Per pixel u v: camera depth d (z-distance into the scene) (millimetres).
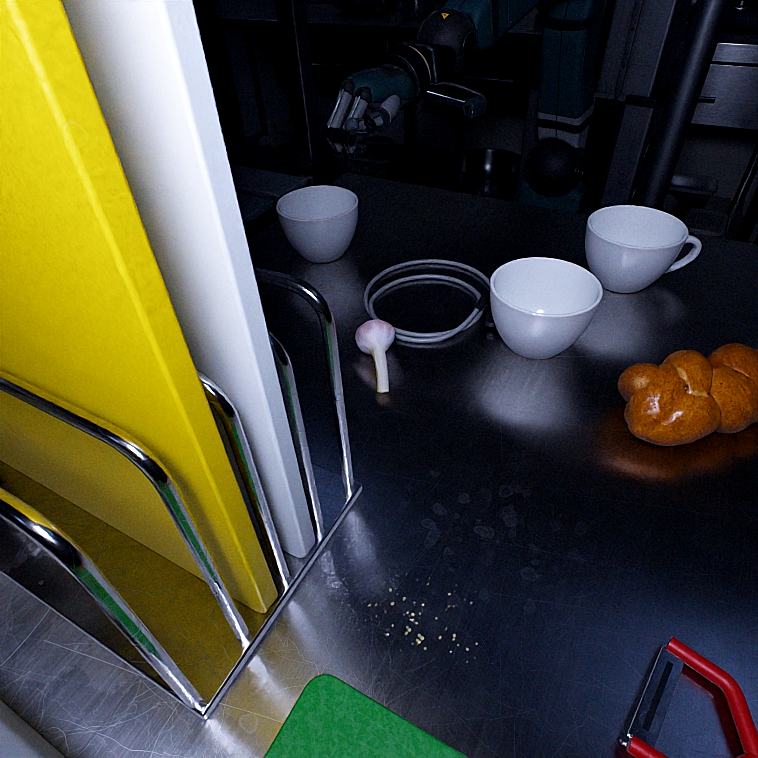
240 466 254
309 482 320
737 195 2060
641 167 1104
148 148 174
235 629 296
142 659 299
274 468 275
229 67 2903
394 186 787
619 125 1061
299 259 640
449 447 414
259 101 2862
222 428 276
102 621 316
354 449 416
